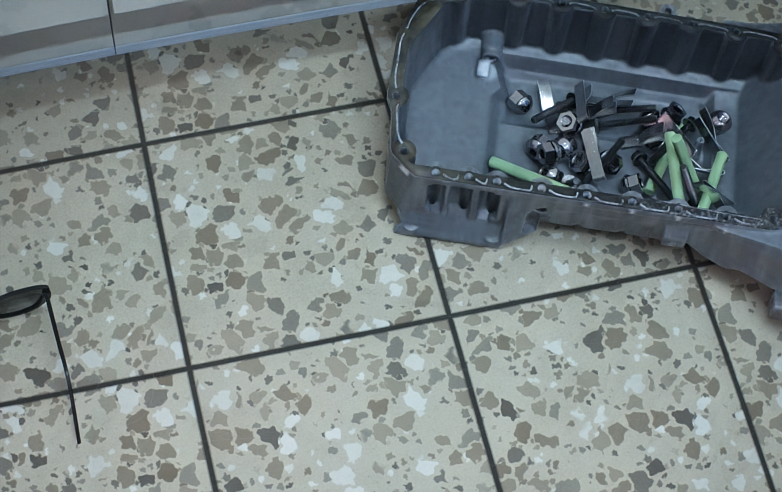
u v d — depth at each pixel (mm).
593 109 1621
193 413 1477
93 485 1439
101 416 1471
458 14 1592
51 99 1631
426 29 1566
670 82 1643
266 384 1495
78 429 1452
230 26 1669
